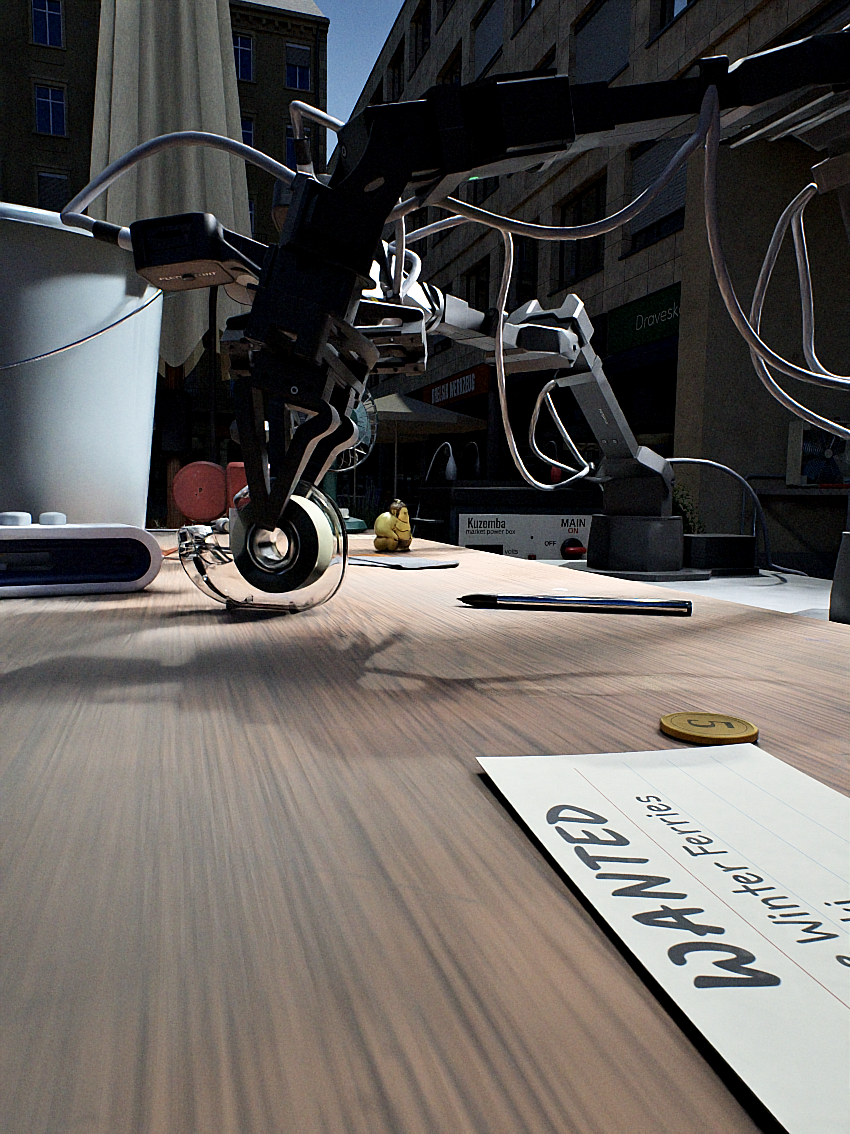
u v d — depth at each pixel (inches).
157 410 71.48
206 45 67.59
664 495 44.21
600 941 5.05
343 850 6.25
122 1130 3.53
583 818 6.76
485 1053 4.03
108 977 4.61
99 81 67.44
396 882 5.76
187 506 35.10
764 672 12.92
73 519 26.46
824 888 5.70
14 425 25.02
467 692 11.26
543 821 6.65
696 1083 3.87
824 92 20.60
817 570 178.25
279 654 13.66
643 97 19.45
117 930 5.09
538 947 4.97
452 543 62.48
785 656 14.27
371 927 5.16
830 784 7.91
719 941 4.96
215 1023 4.23
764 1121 3.65
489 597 19.62
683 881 5.73
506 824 6.79
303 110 21.13
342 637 15.34
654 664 13.37
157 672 12.18
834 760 8.64
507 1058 4.00
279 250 17.59
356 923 5.21
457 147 17.41
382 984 4.57
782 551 176.15
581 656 13.93
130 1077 3.84
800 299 171.89
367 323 25.98
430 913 5.34
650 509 44.45
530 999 4.46
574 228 19.78
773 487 174.04
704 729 9.27
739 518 172.20
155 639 14.84
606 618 18.30
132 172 66.12
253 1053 4.01
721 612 19.59
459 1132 3.54
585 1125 3.60
